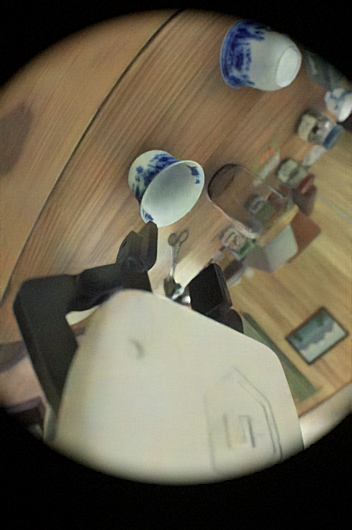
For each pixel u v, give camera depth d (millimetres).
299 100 354
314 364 2265
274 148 423
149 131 227
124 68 164
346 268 2213
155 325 63
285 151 471
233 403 62
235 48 192
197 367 62
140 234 136
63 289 73
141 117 209
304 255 2464
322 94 386
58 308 67
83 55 138
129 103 190
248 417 60
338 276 2249
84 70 147
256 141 369
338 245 2279
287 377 2331
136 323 59
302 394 2216
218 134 297
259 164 433
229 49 196
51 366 54
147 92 193
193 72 204
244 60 195
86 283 79
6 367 1749
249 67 197
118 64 159
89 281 80
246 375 74
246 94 270
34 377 2330
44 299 66
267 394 75
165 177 279
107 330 55
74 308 79
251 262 1583
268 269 1461
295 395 2244
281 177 503
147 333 59
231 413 59
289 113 366
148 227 129
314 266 2394
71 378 52
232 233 565
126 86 177
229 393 64
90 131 188
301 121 396
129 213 302
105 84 165
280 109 341
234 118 292
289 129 409
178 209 273
